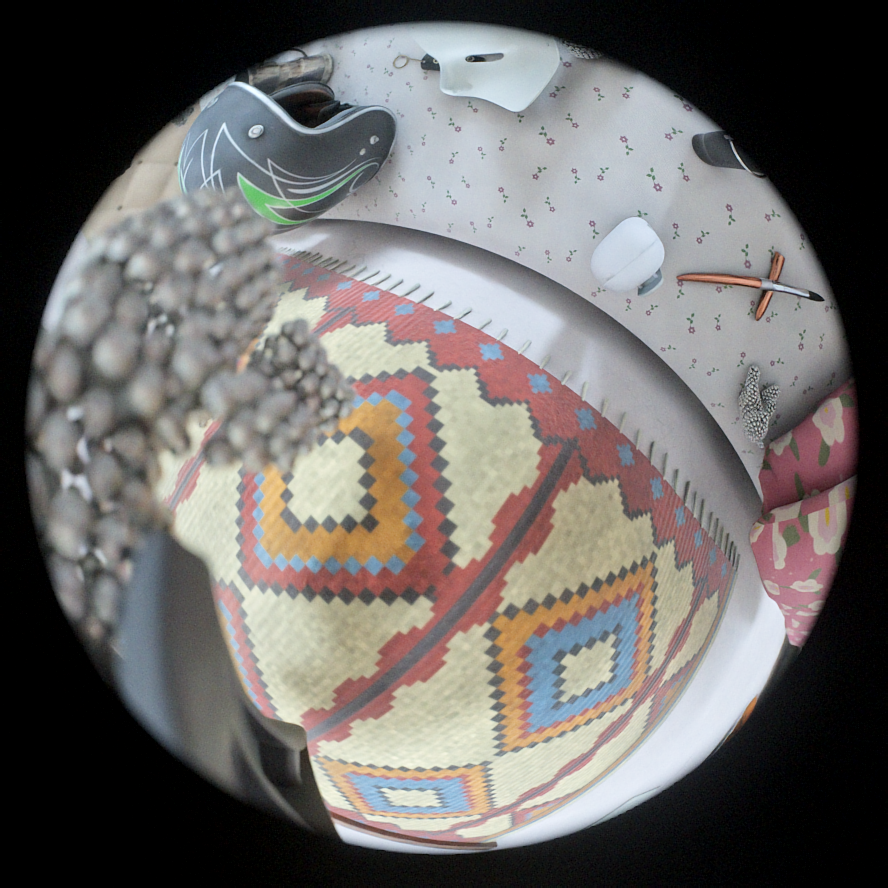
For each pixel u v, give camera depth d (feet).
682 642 0.358
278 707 0.284
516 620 0.482
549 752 0.230
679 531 0.560
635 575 0.511
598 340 0.905
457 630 0.473
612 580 0.511
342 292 0.929
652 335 0.608
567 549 0.556
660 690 0.268
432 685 0.400
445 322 0.843
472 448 0.658
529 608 0.495
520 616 0.487
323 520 0.566
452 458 0.645
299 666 0.383
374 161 0.505
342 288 0.942
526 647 0.447
